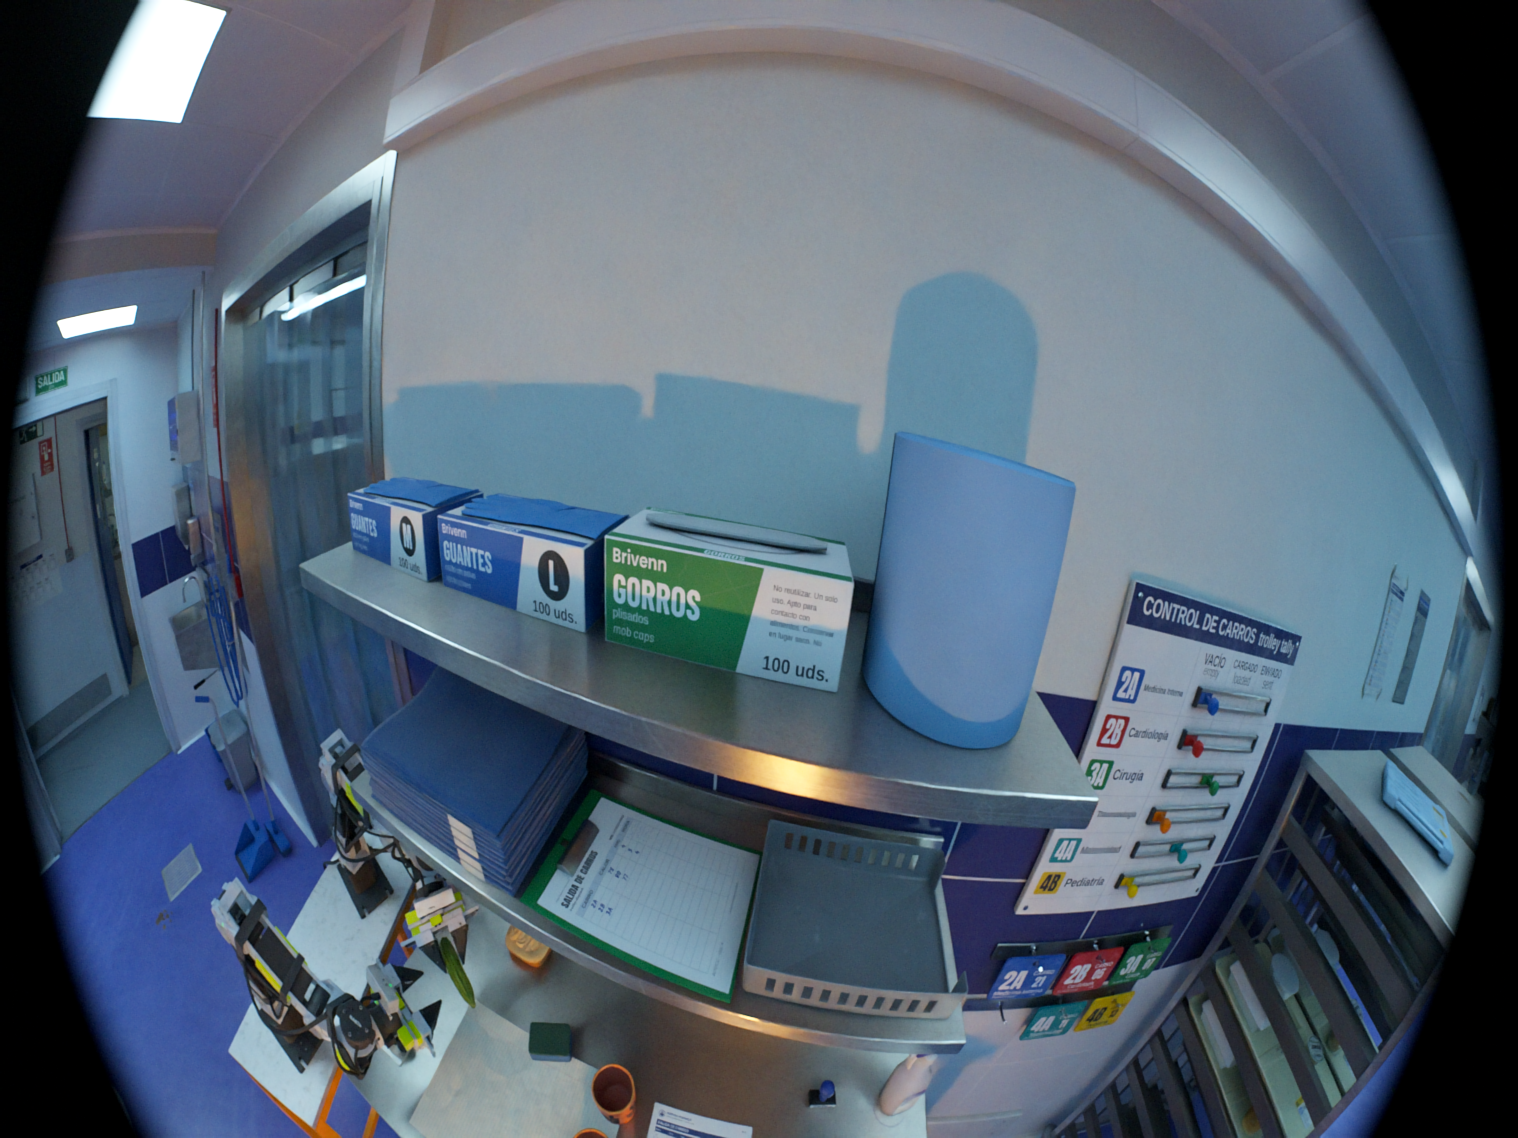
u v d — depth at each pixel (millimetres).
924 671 358
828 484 575
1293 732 469
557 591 439
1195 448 443
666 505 623
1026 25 325
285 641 1333
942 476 328
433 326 624
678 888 582
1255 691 469
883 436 547
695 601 413
